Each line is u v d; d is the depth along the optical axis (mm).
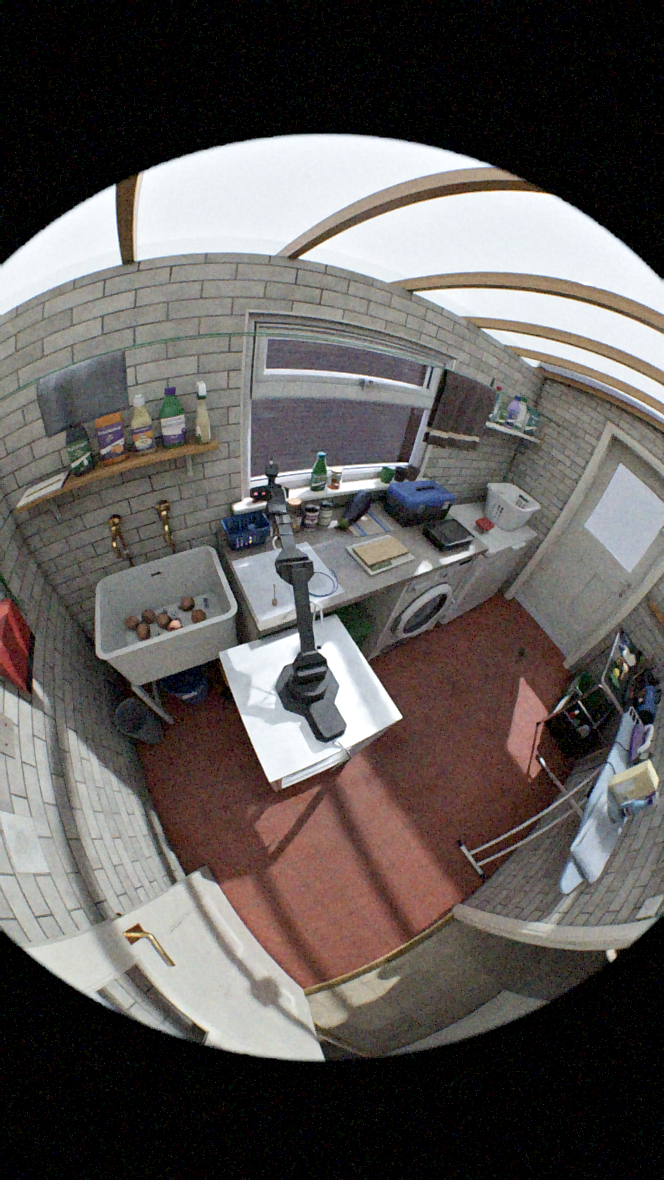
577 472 1596
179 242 290
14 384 326
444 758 1569
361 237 382
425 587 1479
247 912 823
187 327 583
